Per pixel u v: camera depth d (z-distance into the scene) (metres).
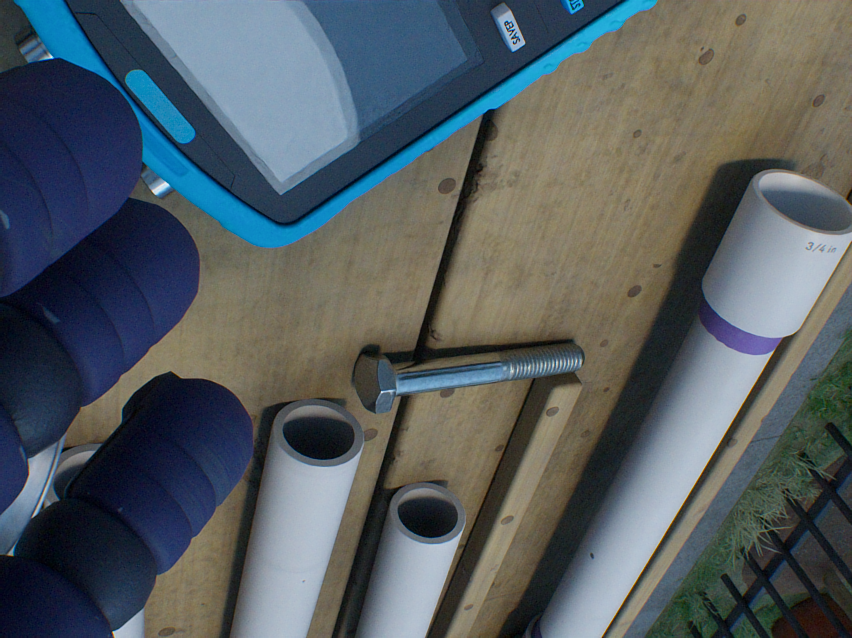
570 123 0.253
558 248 0.284
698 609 2.627
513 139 0.249
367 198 0.244
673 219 0.295
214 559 0.325
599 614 0.390
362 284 0.264
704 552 2.471
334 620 0.385
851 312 1.922
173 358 0.255
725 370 0.301
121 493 0.100
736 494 2.295
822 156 0.302
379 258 0.260
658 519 0.349
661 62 0.250
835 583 2.865
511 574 0.415
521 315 0.299
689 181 0.286
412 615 0.349
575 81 0.244
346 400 0.294
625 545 0.361
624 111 0.257
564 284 0.296
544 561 0.419
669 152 0.274
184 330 0.250
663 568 0.444
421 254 0.264
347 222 0.247
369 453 0.317
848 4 0.261
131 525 0.100
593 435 0.363
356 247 0.254
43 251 0.077
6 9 0.178
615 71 0.246
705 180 0.289
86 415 0.257
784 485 2.409
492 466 0.351
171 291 0.101
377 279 0.265
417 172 0.244
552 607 0.407
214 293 0.246
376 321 0.276
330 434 0.293
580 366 0.312
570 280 0.296
